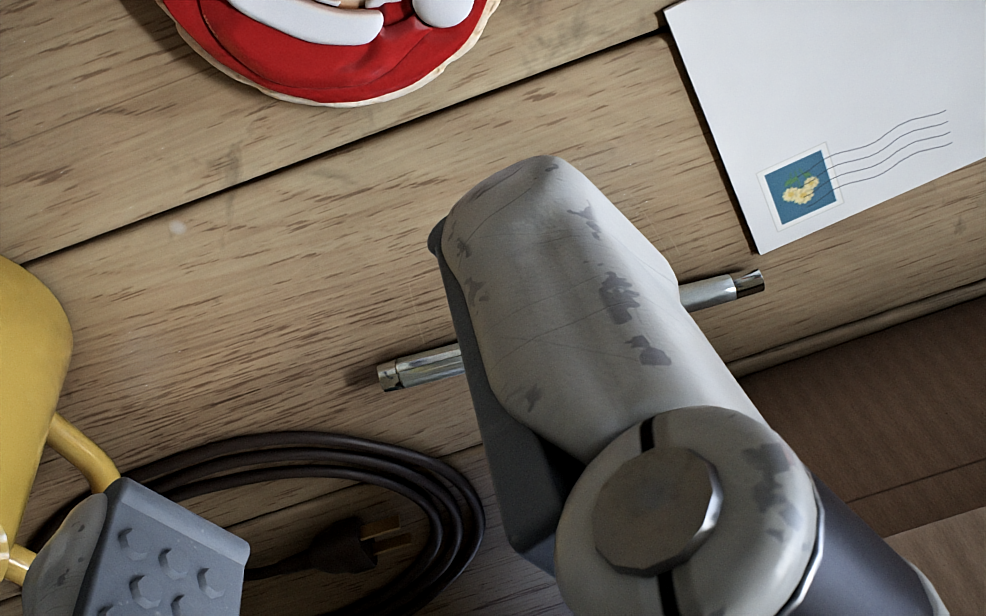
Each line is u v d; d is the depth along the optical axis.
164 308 0.315
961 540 0.244
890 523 0.301
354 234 0.306
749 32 0.278
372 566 0.392
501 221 0.064
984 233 0.343
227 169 0.285
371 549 0.395
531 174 0.067
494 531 0.414
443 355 0.330
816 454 0.331
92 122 0.270
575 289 0.056
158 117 0.272
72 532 0.081
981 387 0.329
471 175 0.298
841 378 0.353
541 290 0.057
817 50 0.285
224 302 0.316
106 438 0.348
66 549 0.079
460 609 0.448
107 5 0.250
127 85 0.265
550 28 0.271
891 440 0.325
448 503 0.390
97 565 0.077
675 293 0.070
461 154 0.293
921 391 0.336
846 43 0.284
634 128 0.296
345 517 0.395
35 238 0.291
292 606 0.429
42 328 0.287
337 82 0.258
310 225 0.302
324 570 0.392
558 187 0.065
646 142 0.299
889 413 0.333
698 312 0.348
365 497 0.388
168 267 0.305
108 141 0.275
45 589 0.077
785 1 0.273
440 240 0.072
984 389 0.328
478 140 0.291
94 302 0.309
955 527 0.246
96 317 0.313
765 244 0.329
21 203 0.283
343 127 0.282
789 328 0.360
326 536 0.389
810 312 0.356
